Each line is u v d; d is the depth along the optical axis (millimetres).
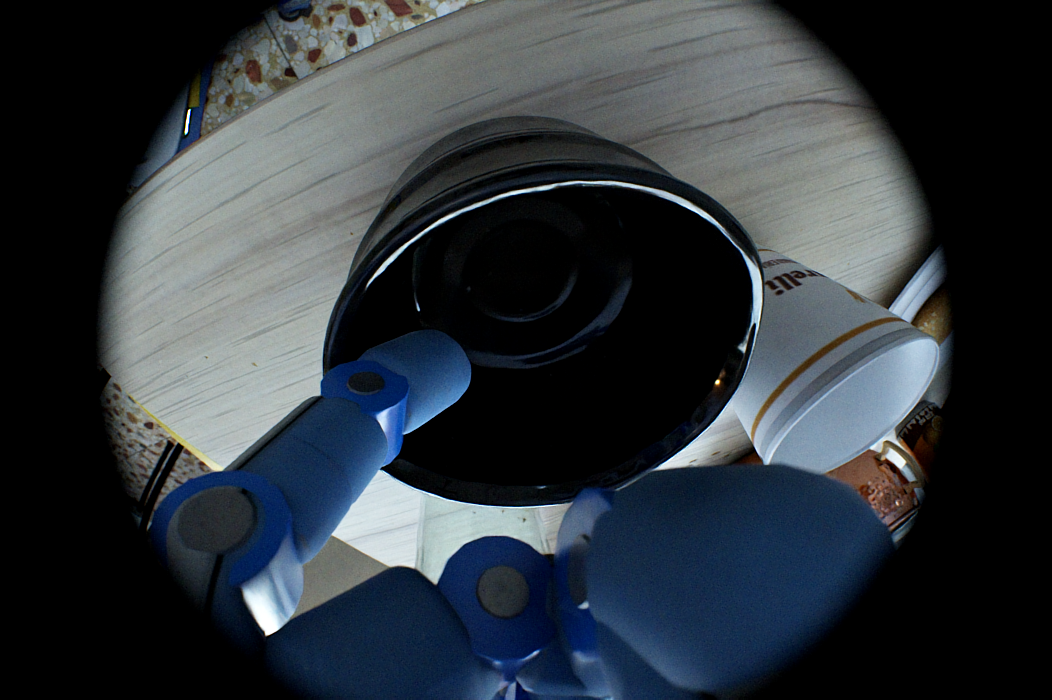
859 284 210
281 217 131
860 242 188
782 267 148
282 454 51
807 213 170
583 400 164
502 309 163
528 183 63
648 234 139
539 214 137
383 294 130
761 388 129
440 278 147
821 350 113
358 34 613
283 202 128
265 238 135
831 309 120
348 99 112
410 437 119
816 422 161
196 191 118
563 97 123
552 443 152
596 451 145
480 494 127
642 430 140
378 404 66
